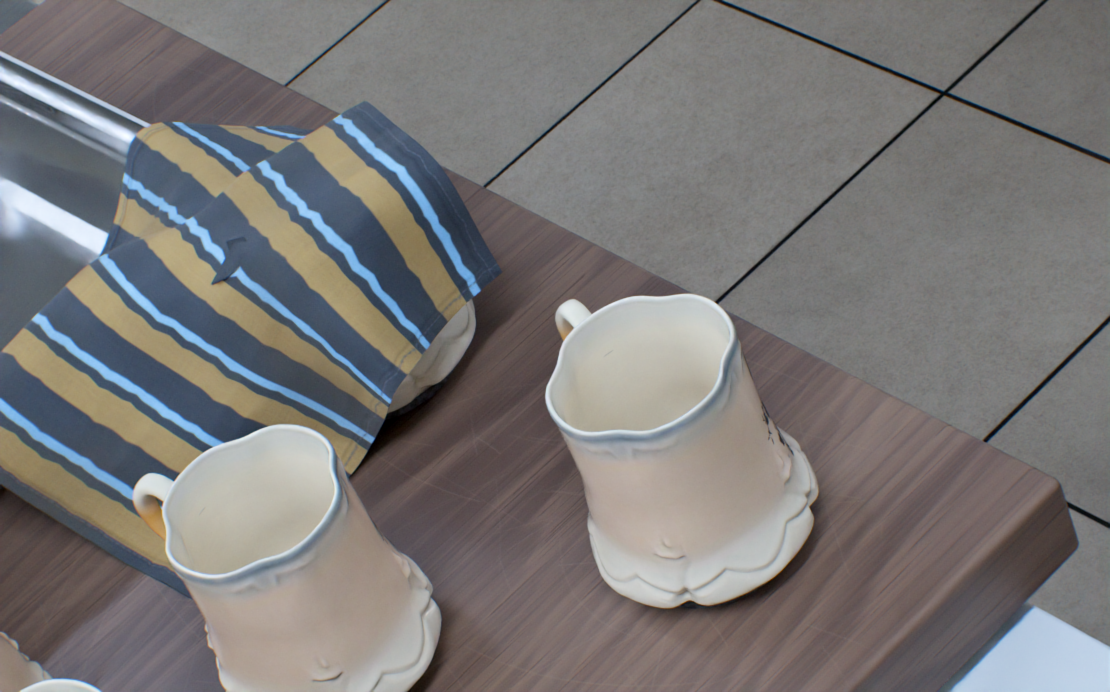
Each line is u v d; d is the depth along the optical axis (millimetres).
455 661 1144
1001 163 2641
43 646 1220
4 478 1234
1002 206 2603
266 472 1130
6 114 1407
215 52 1467
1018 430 2420
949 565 1101
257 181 1221
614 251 2720
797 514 1108
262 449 1122
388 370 1184
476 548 1182
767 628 1108
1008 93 2702
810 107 2772
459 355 1238
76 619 1224
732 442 1076
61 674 1205
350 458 1231
